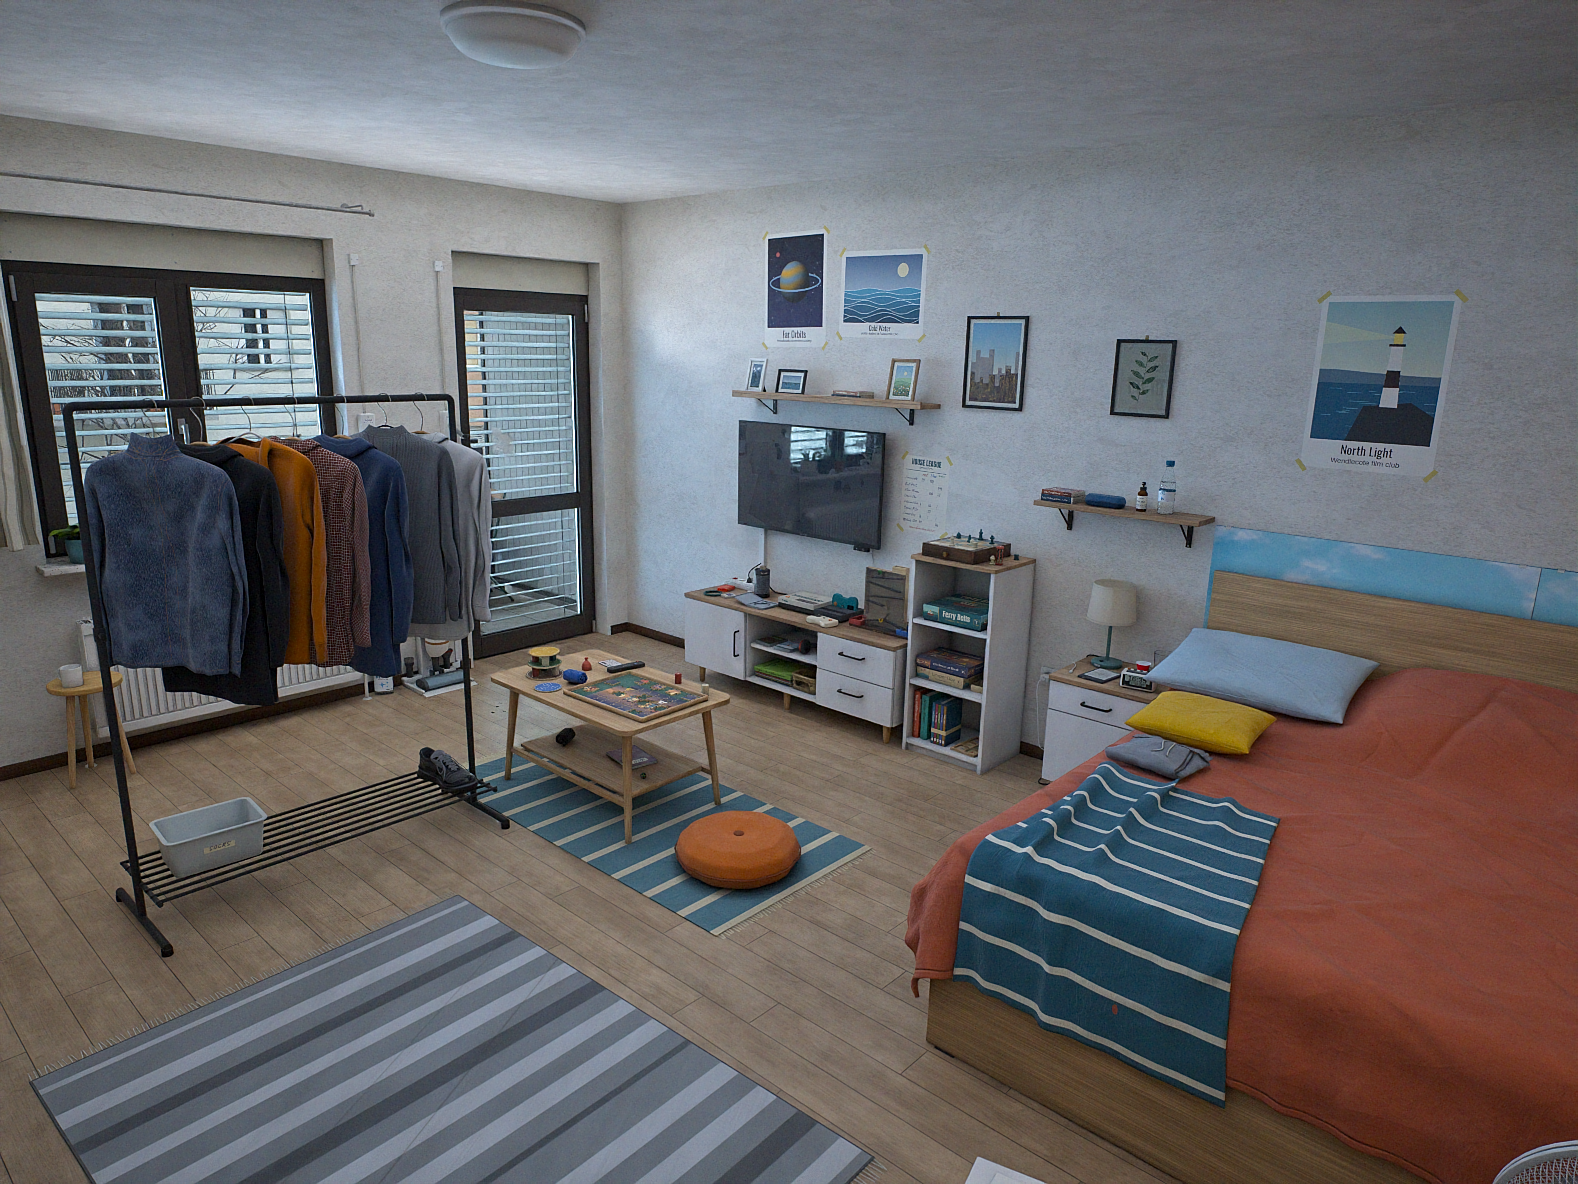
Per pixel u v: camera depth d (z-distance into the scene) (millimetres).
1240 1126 2136
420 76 3116
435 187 5048
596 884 3452
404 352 5082
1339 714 3223
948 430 4646
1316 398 3593
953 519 4707
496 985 2888
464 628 3675
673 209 5604
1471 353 3264
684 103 3399
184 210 4256
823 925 3239
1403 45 2573
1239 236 3676
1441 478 3378
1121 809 2689
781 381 5127
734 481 5635
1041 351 4272
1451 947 2105
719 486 5722
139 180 4117
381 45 2792
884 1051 2662
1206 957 2125
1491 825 2662
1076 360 4175
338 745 4574
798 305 5116
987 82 3043
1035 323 4270
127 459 2927
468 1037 2668
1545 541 3214
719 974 2973
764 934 3182
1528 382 3176
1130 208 3923
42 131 3855
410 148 4305
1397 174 3318
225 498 2916
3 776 4124
